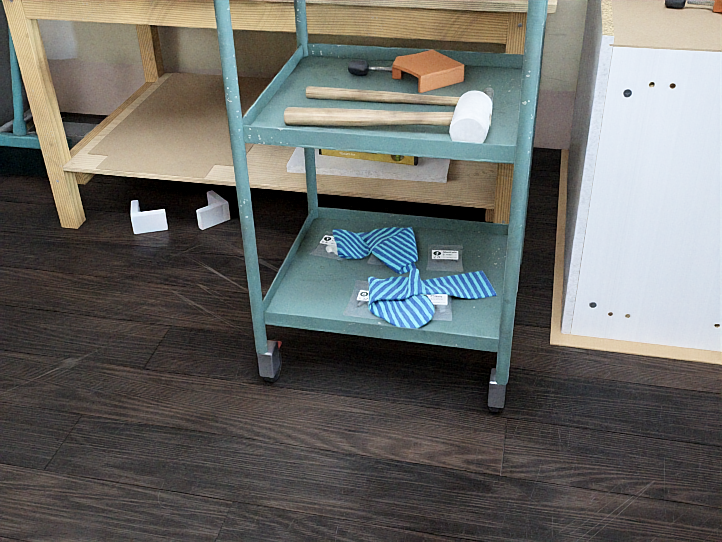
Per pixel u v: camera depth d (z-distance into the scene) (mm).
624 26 1405
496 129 1298
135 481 1385
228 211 2053
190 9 1670
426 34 1597
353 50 1552
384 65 1530
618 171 1455
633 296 1588
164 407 1527
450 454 1419
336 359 1627
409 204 2111
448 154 1224
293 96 1422
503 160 1210
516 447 1428
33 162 2236
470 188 1823
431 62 1454
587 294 1608
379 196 1813
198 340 1684
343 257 1629
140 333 1706
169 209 2116
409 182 1851
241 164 1299
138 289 1833
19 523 1319
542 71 2233
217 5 1161
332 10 1610
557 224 2010
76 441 1462
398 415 1497
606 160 1448
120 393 1560
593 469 1385
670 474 1372
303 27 1543
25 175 2284
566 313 1642
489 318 1478
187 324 1727
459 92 1420
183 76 2388
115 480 1387
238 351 1653
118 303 1792
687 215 1473
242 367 1613
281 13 1635
